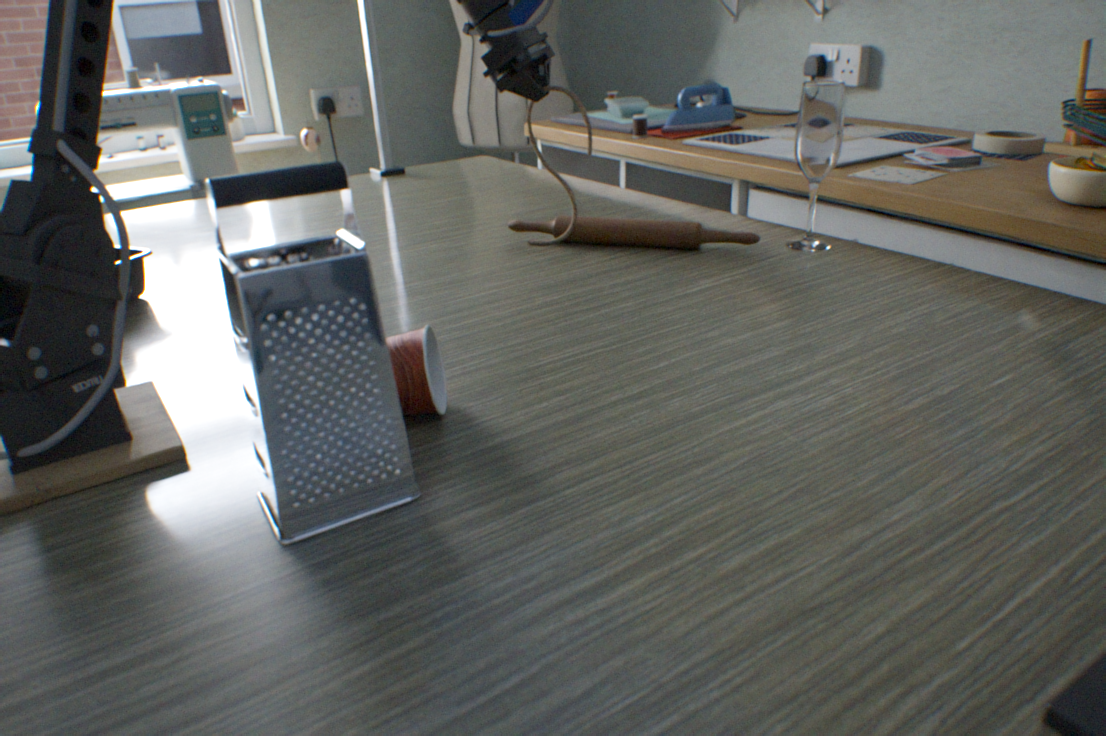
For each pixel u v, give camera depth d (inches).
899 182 45.06
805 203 50.85
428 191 61.43
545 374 29.69
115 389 27.39
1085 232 35.47
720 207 73.74
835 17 69.38
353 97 92.08
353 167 96.32
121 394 28.71
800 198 51.52
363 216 54.73
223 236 51.40
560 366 30.29
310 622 18.14
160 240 51.32
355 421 20.76
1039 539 19.48
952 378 27.74
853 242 43.24
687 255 42.67
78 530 21.92
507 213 53.62
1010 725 14.59
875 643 16.70
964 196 41.52
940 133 59.81
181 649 17.55
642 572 19.11
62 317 23.49
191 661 17.20
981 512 20.63
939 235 43.33
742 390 27.67
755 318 33.80
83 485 23.75
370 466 21.42
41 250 22.92
